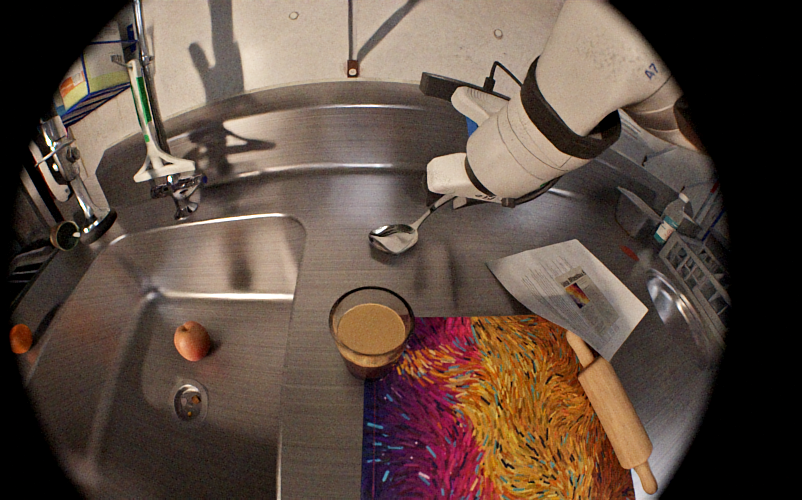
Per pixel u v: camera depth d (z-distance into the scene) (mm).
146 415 310
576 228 415
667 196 462
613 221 481
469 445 167
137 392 337
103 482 167
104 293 346
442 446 169
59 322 205
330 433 180
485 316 260
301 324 253
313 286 288
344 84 404
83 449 178
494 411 187
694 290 259
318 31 317
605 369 160
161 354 415
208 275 487
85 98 163
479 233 367
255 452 316
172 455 272
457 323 255
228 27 268
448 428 180
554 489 120
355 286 289
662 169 434
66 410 173
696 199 472
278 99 396
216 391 385
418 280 298
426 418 188
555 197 509
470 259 326
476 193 248
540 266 320
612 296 281
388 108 409
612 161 437
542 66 79
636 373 184
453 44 337
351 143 463
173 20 209
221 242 425
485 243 351
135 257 423
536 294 284
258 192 444
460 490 139
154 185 350
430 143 465
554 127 94
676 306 301
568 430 159
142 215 422
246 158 461
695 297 254
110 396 301
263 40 312
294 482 146
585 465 127
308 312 263
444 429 180
